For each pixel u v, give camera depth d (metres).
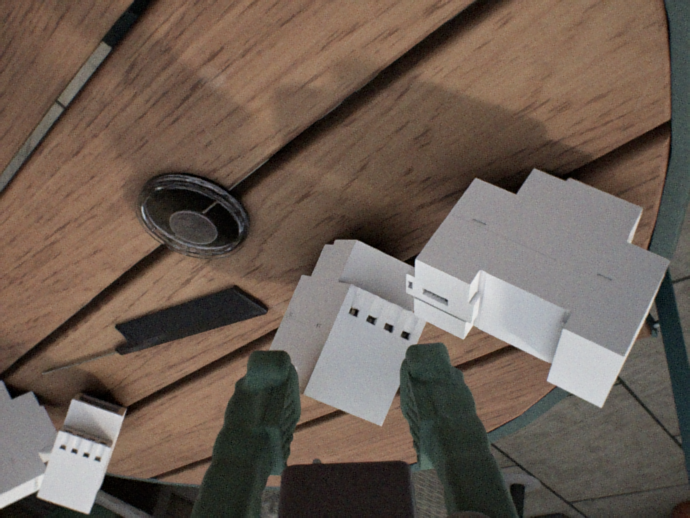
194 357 0.485
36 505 2.416
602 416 1.911
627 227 0.286
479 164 0.313
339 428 0.527
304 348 0.330
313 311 0.342
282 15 0.274
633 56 0.259
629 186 0.306
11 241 0.421
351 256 0.328
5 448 0.550
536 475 2.247
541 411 0.465
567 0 0.247
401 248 0.364
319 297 0.342
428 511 1.973
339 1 0.265
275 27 0.278
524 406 0.459
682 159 0.293
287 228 0.368
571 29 0.256
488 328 0.302
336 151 0.322
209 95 0.310
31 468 0.549
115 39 0.319
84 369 0.530
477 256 0.283
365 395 0.313
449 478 0.236
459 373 0.286
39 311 0.478
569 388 0.284
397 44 0.275
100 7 0.284
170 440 0.601
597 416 1.915
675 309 0.838
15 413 0.566
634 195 0.310
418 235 0.355
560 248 0.282
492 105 0.288
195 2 0.275
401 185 0.331
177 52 0.295
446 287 0.285
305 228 0.365
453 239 0.288
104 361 0.514
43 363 0.536
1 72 0.320
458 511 0.223
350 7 0.266
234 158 0.337
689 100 0.270
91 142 0.345
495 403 0.462
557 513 2.449
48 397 0.583
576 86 0.274
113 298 0.449
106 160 0.353
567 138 0.294
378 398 0.315
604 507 2.352
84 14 0.288
